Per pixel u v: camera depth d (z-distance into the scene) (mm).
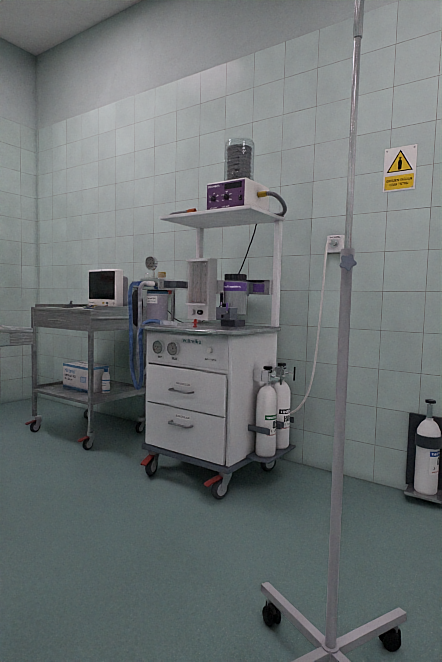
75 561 1535
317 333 2255
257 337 2148
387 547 1670
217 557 1578
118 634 1209
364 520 1872
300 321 2469
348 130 2265
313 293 2416
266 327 2245
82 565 1513
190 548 1631
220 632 1224
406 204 2119
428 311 2085
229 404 1988
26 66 3739
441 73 2009
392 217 2159
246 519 1856
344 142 2279
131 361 2400
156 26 2995
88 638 1192
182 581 1440
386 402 2216
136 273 3205
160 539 1687
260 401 2090
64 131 3612
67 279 3681
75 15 3244
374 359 2241
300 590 1409
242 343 2035
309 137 2389
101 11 3191
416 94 2073
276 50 2479
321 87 2337
